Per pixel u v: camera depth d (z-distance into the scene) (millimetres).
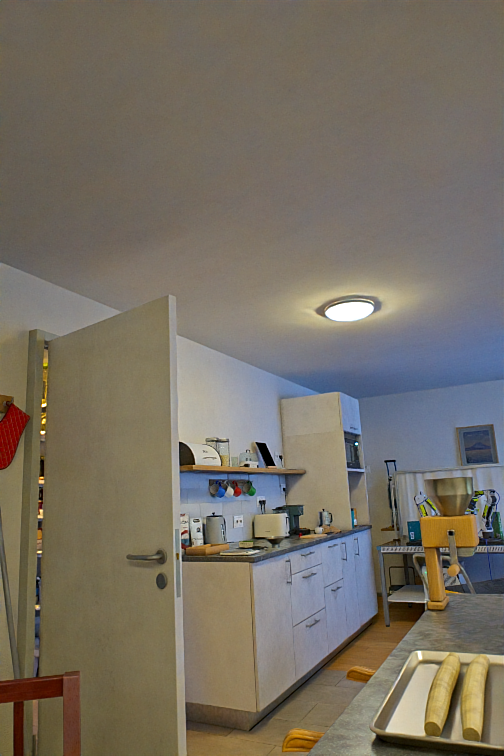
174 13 1262
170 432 1972
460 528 1458
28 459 2435
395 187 2057
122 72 1431
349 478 5301
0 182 1887
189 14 1267
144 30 1304
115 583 2038
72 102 1529
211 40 1345
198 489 3686
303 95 1553
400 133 1742
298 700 3194
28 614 2280
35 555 2361
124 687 1925
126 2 1225
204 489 3753
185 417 3693
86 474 2253
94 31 1298
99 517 2157
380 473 6462
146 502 1997
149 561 1940
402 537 5709
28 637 2261
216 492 3863
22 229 2219
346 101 1585
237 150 1788
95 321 3029
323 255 2622
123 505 2076
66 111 1563
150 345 2117
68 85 1465
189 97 1537
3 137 1656
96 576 2114
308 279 2907
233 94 1535
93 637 2072
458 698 826
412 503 5764
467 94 1577
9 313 2506
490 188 2094
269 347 4203
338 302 3268
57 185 1927
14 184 1904
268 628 3018
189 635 3072
